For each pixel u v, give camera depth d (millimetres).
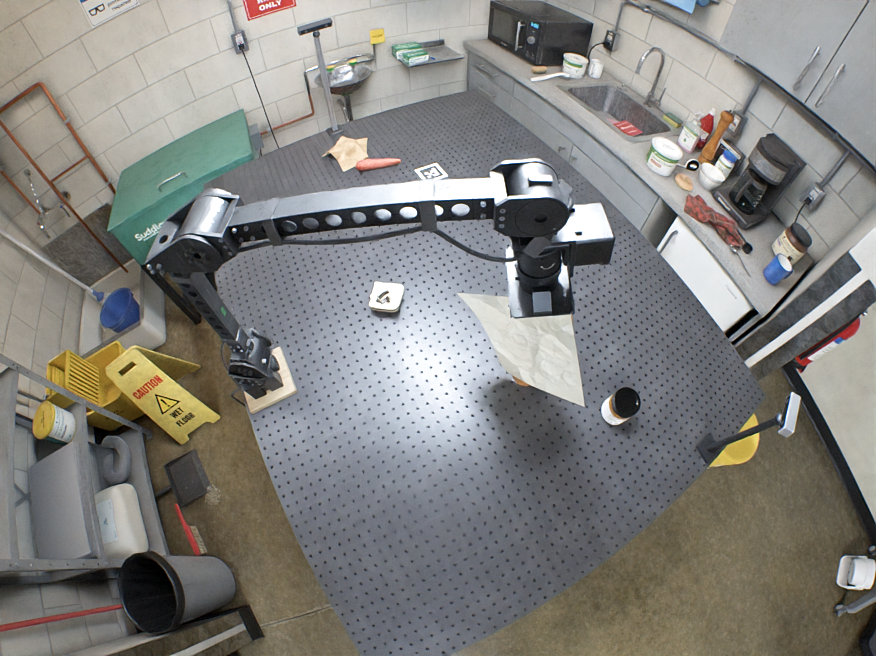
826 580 1103
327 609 1271
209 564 1204
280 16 1289
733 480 1499
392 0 1468
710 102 1249
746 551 1297
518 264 472
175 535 1363
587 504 739
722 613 1152
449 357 915
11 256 1102
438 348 924
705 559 1314
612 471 773
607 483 760
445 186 372
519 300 511
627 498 740
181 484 1493
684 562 1323
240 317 962
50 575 734
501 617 622
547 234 386
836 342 916
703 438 795
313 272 1033
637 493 744
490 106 1481
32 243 1293
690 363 901
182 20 1040
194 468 1540
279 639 1173
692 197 1153
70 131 1053
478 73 1978
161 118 1372
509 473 780
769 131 1043
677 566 1318
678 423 821
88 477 976
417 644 591
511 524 725
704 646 1078
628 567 1346
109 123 1197
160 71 1175
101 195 1451
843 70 505
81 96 994
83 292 1776
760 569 1231
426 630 608
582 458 792
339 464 786
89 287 1789
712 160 1346
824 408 1507
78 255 1594
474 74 2020
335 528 715
